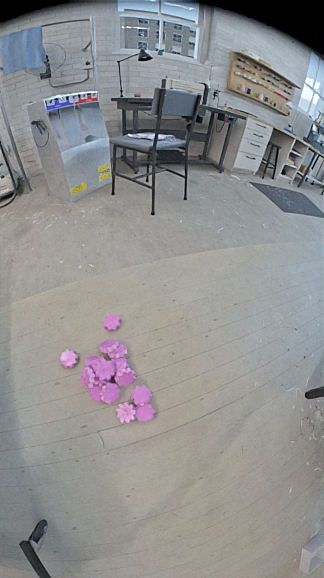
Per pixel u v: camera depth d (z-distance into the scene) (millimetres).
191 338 834
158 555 460
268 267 1021
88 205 1234
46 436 670
